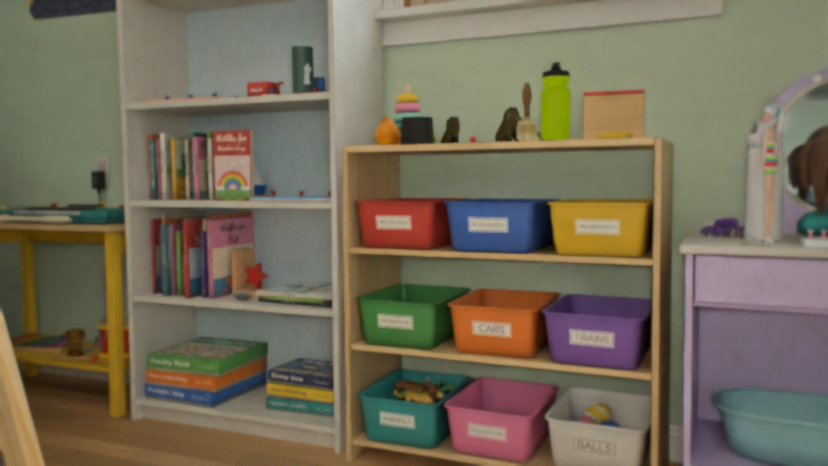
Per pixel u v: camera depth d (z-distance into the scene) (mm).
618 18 1937
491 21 2077
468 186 2155
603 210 1664
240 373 2319
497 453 1816
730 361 1858
